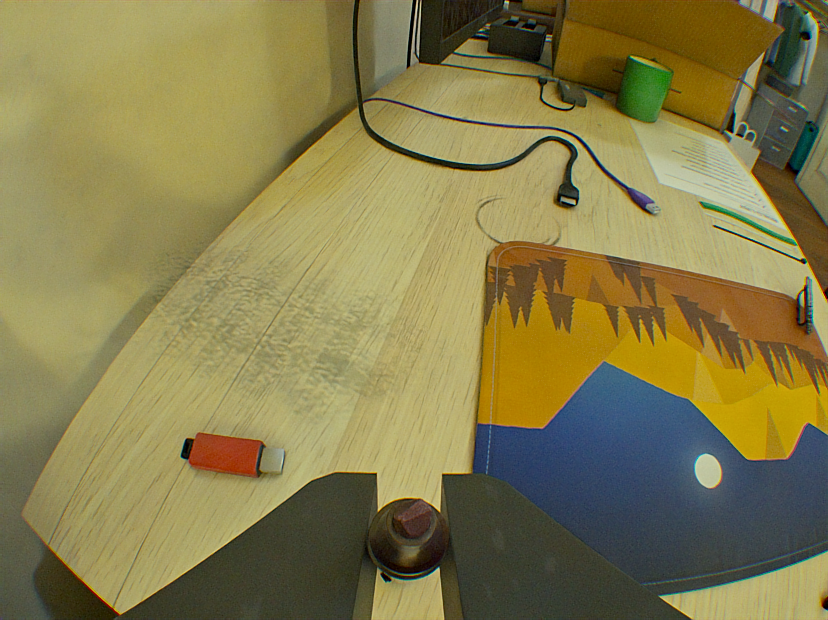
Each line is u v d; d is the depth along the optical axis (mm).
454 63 665
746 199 395
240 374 216
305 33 438
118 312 291
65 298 231
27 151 167
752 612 110
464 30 357
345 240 298
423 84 563
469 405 208
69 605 212
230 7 300
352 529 65
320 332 239
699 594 128
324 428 197
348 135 425
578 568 51
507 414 201
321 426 197
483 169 374
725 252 312
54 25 144
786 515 143
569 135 456
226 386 210
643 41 522
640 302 259
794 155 2392
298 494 76
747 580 125
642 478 174
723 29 397
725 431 187
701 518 154
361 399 209
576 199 336
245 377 215
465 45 793
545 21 969
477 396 212
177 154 314
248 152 418
